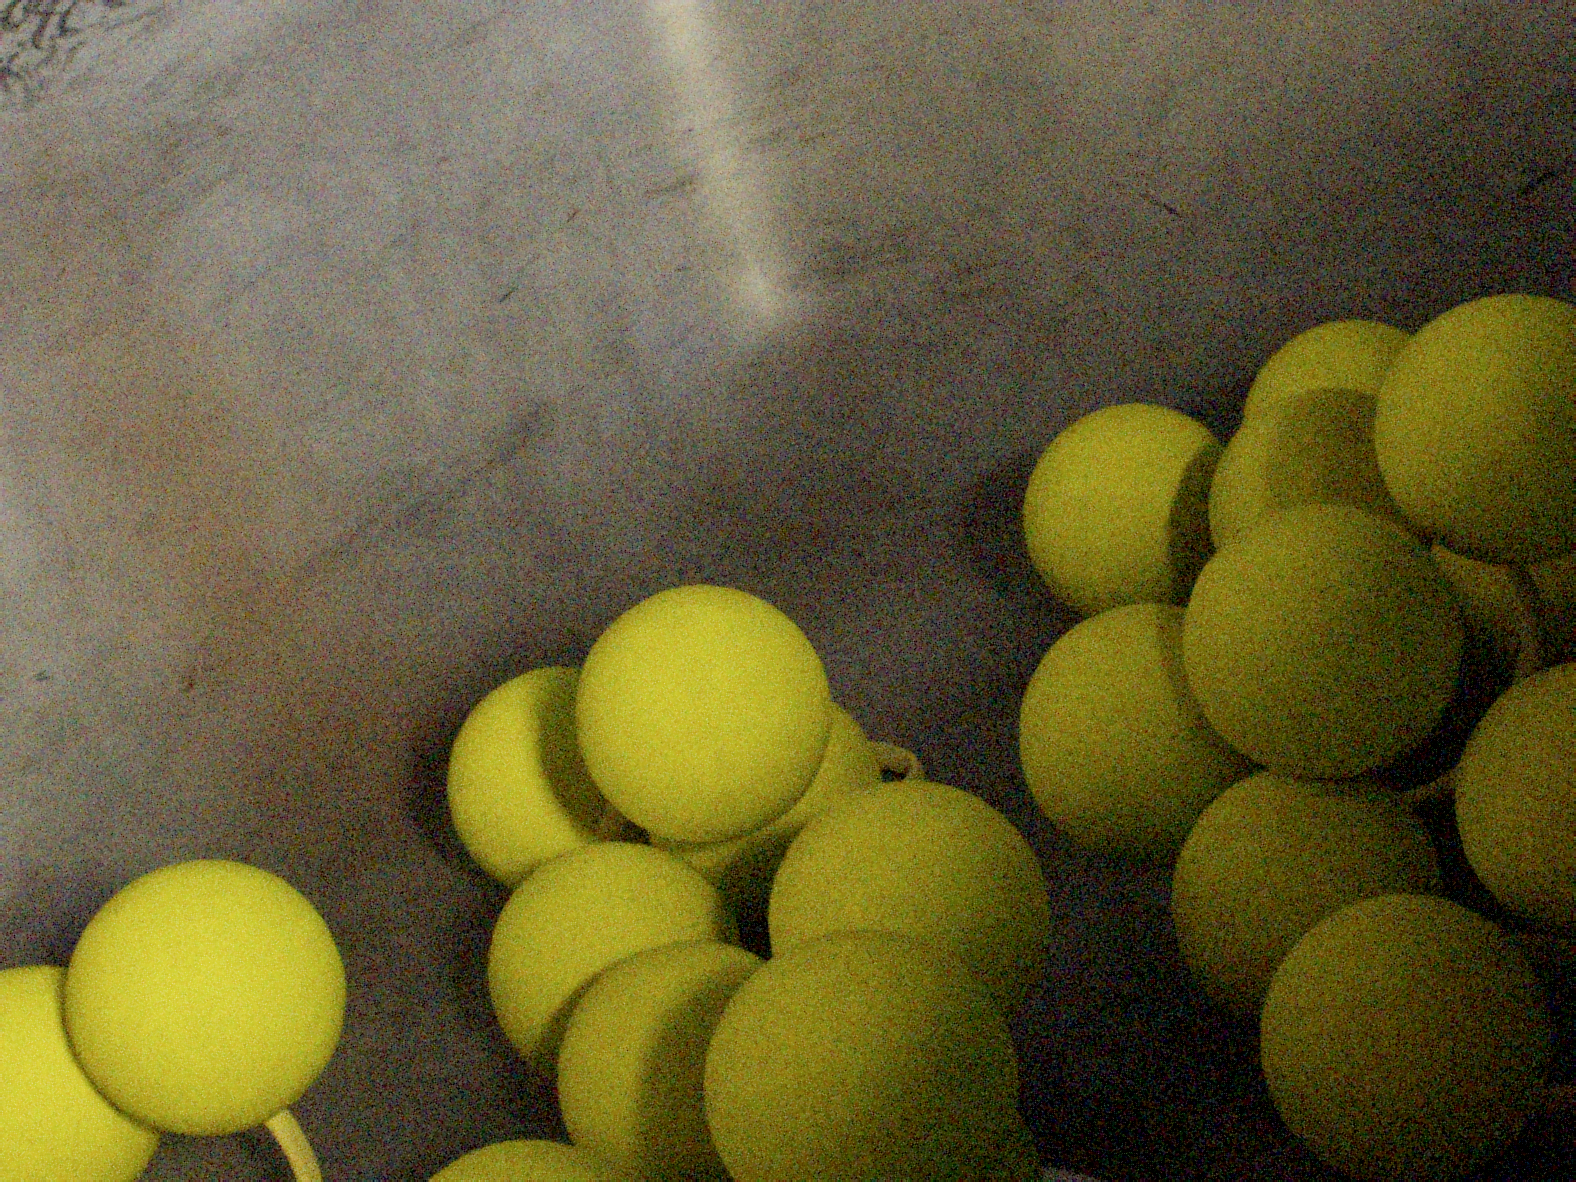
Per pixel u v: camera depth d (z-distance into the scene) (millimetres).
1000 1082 384
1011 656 554
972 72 620
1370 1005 408
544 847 513
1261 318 600
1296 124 591
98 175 565
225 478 575
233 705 570
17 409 550
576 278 625
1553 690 429
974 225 627
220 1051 430
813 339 637
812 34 629
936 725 543
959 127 623
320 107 596
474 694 587
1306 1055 412
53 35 563
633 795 469
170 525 567
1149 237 610
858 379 633
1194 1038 460
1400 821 442
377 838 560
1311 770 439
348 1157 489
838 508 611
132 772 556
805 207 636
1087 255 617
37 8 561
